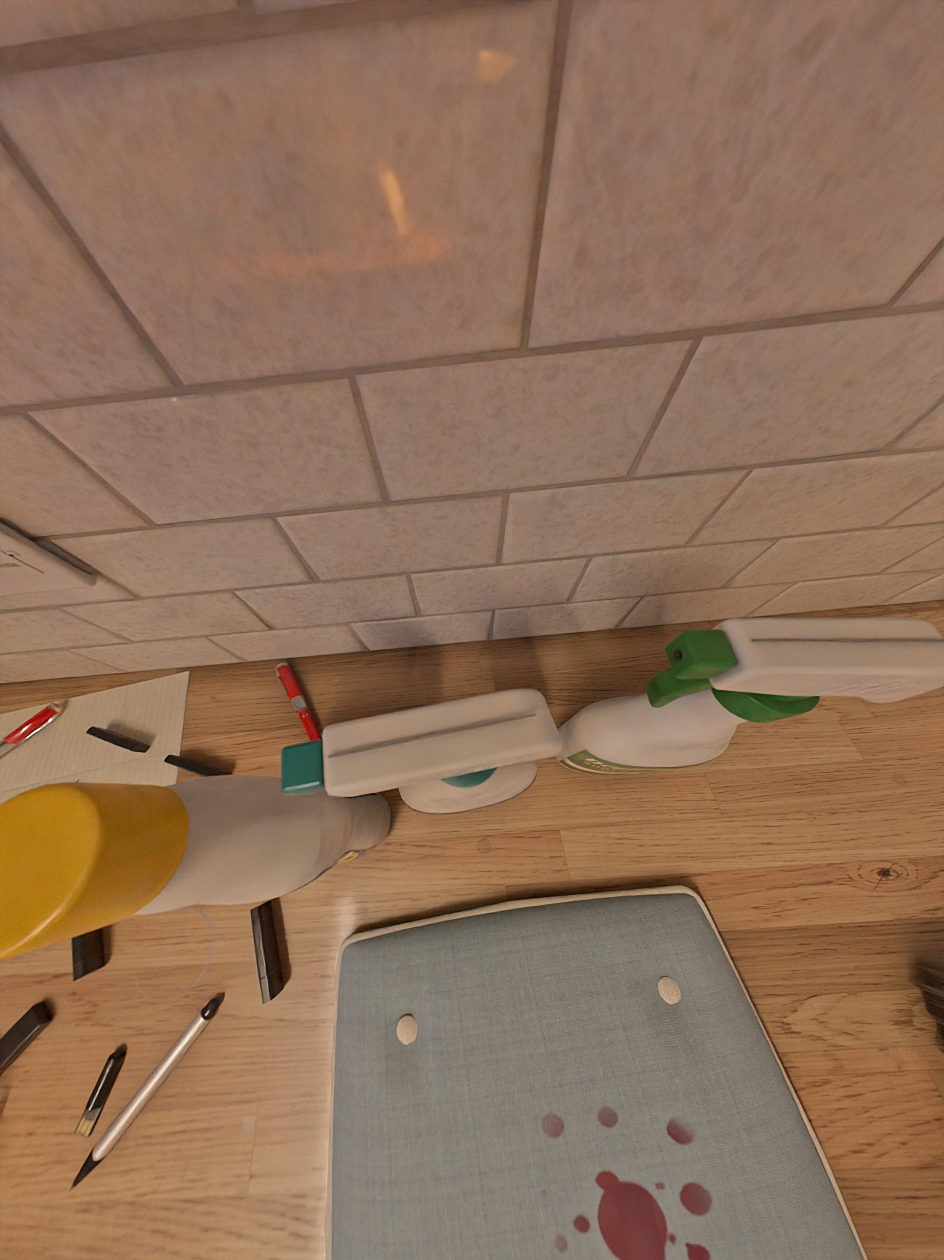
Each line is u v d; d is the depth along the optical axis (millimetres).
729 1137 201
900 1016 245
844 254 127
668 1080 213
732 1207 189
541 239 120
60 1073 260
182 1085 253
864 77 95
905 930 267
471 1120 210
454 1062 223
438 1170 202
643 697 222
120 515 212
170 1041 265
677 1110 207
